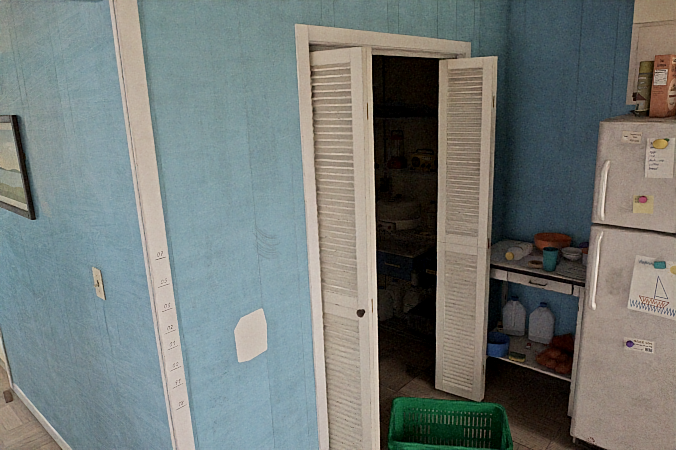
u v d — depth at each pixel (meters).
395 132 3.790
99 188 1.606
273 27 1.698
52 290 2.202
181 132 1.497
